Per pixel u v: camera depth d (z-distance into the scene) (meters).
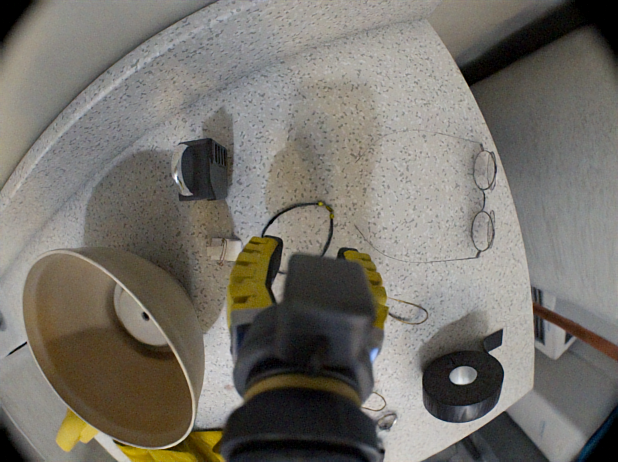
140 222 0.222
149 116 0.184
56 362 0.147
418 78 0.212
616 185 0.146
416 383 0.256
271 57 0.194
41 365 0.130
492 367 0.202
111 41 0.101
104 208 0.218
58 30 0.065
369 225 0.230
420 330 0.246
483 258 0.239
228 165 0.218
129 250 0.225
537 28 0.311
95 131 0.151
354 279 0.071
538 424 0.569
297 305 0.060
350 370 0.079
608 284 0.186
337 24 0.177
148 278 0.147
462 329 0.249
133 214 0.220
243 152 0.217
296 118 0.215
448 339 0.250
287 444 0.052
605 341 0.206
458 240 0.235
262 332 0.084
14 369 0.438
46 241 0.219
